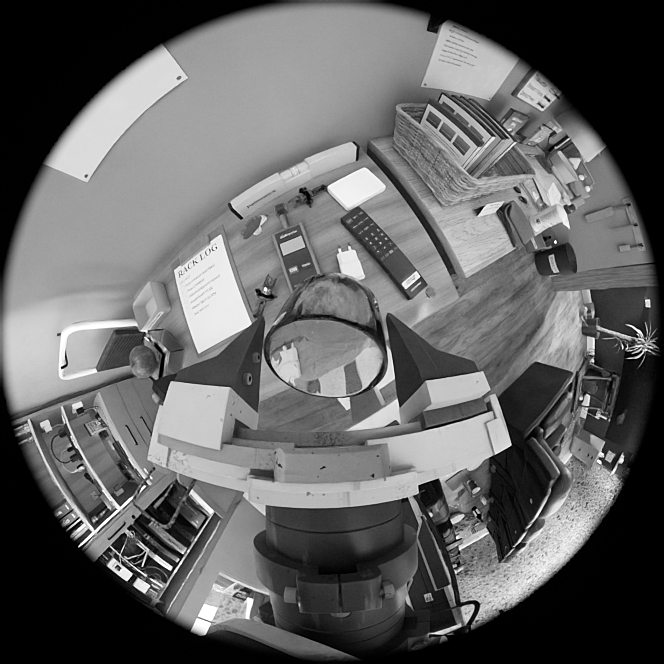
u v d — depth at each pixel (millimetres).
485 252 318
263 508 1267
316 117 211
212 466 57
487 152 163
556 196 254
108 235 166
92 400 518
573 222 484
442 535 745
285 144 259
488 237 314
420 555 110
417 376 83
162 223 264
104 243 169
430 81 113
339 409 1241
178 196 235
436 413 74
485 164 216
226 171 256
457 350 1169
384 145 309
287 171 283
